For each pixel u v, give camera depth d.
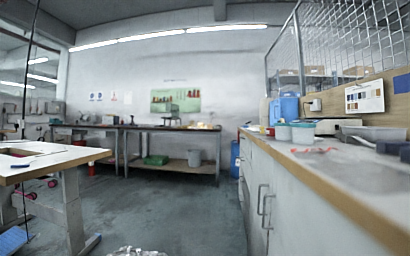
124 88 2.983
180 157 2.750
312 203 0.222
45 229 0.910
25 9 2.149
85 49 3.208
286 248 0.299
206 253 0.868
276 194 0.400
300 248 0.240
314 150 0.349
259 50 2.602
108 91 3.045
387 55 2.225
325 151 0.314
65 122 3.226
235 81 2.649
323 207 0.193
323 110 0.904
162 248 0.896
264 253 0.461
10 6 1.917
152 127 2.134
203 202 1.528
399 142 0.256
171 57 2.848
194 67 2.770
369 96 0.540
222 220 1.221
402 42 2.176
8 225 0.821
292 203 0.296
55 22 2.740
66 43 3.090
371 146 0.334
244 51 2.642
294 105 1.249
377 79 0.516
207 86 2.721
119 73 3.018
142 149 2.872
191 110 2.731
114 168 2.471
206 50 2.748
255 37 2.620
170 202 1.508
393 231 0.082
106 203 1.383
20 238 0.676
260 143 0.551
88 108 3.119
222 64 2.694
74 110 3.188
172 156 2.774
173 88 2.798
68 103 3.229
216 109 2.682
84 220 1.086
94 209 1.257
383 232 0.090
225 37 2.703
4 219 0.808
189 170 2.047
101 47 3.130
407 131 0.401
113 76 3.040
